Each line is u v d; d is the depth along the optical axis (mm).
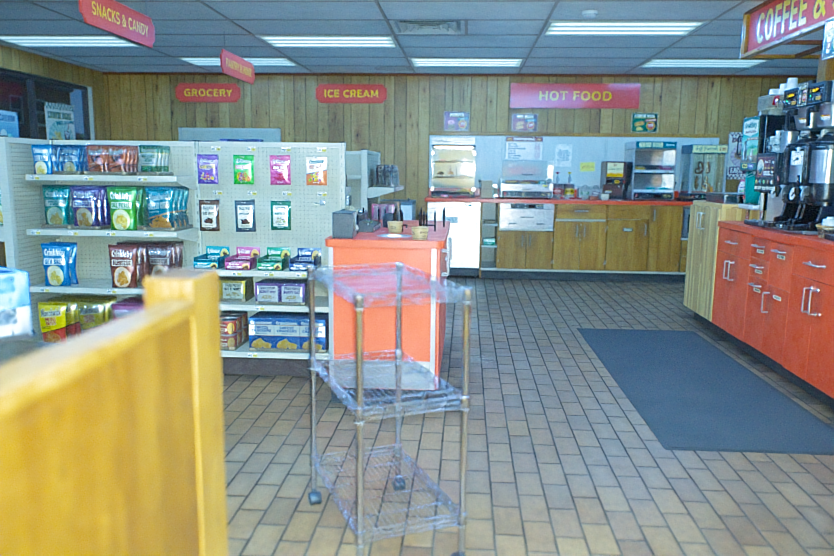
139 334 1156
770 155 4608
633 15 5151
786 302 4105
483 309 6256
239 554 2254
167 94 8624
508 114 8414
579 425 3434
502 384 4075
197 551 1462
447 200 7865
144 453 1207
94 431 1040
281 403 3700
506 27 5646
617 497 2681
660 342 5107
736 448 3160
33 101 7334
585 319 5888
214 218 4272
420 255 3523
